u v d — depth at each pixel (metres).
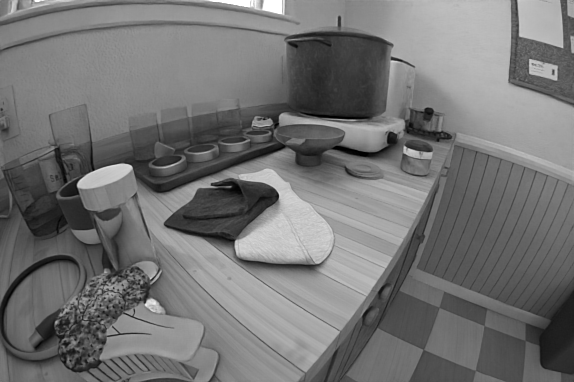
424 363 0.823
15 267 0.165
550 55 0.499
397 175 0.438
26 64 0.250
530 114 0.667
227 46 0.650
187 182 0.395
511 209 0.847
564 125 0.563
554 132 0.608
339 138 0.424
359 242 0.261
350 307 0.183
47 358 0.095
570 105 0.514
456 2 0.685
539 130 0.658
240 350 0.146
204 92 0.652
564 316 0.586
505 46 0.634
